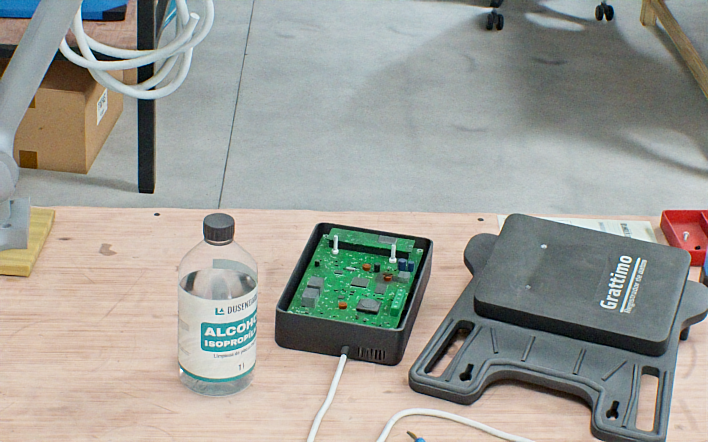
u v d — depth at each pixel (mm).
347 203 3898
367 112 4358
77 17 3563
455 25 4949
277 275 1985
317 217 2121
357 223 2112
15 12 3850
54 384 1755
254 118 4286
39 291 1920
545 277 1849
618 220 2158
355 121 4304
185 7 3553
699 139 4334
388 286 1901
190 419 1714
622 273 1849
